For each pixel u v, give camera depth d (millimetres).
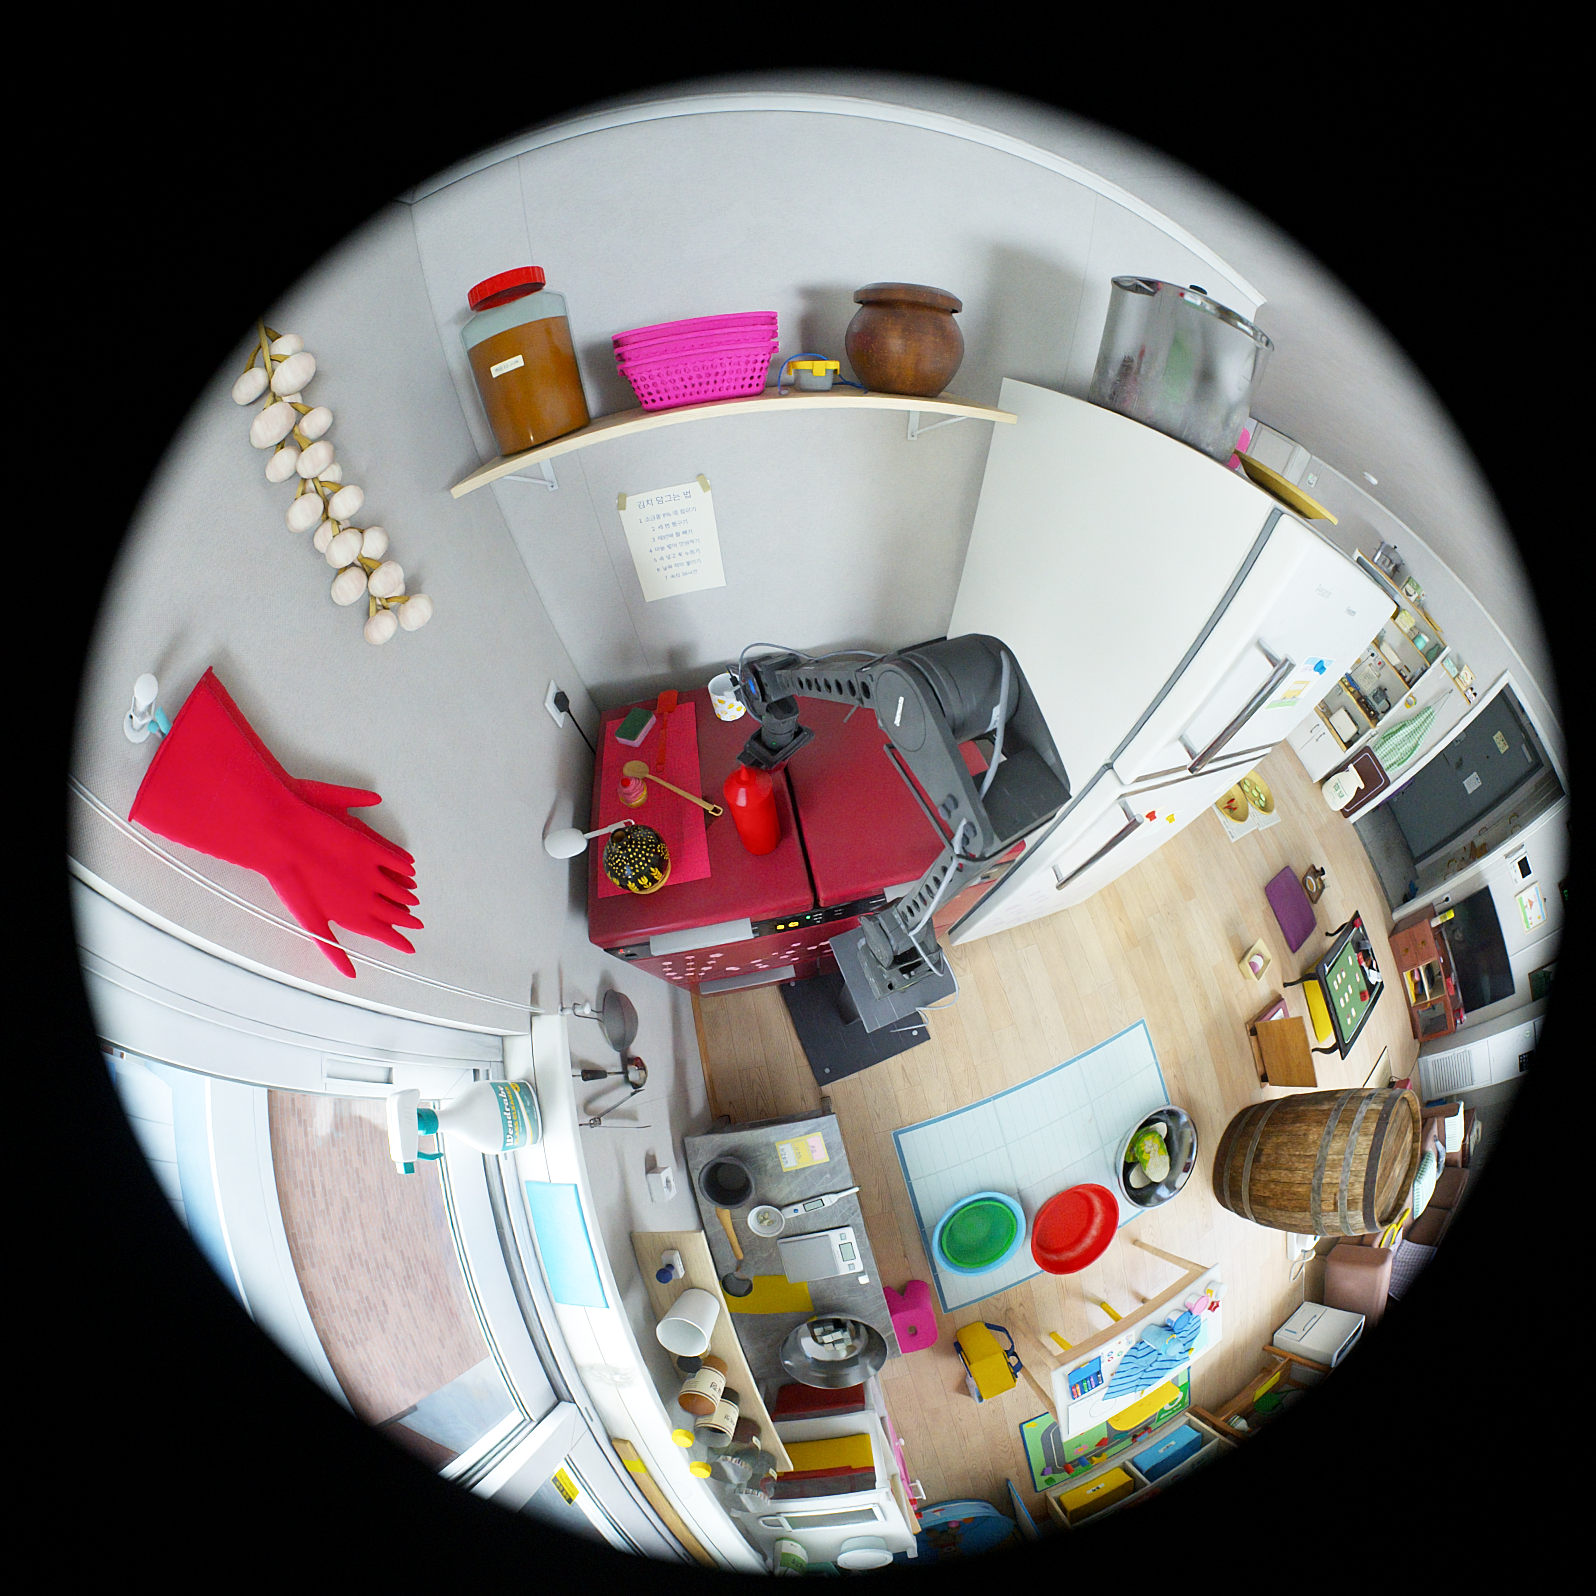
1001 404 567
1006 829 234
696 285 336
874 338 378
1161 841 1144
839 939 725
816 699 1030
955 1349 799
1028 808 241
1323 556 209
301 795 200
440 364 269
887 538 900
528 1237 356
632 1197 608
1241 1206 771
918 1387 698
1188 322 181
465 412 384
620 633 958
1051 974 1607
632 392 489
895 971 599
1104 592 550
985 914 1289
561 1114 474
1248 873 1789
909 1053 1479
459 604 493
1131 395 346
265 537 119
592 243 205
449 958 405
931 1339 758
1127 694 572
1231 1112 1162
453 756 484
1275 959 1512
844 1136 1324
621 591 860
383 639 291
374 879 271
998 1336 810
